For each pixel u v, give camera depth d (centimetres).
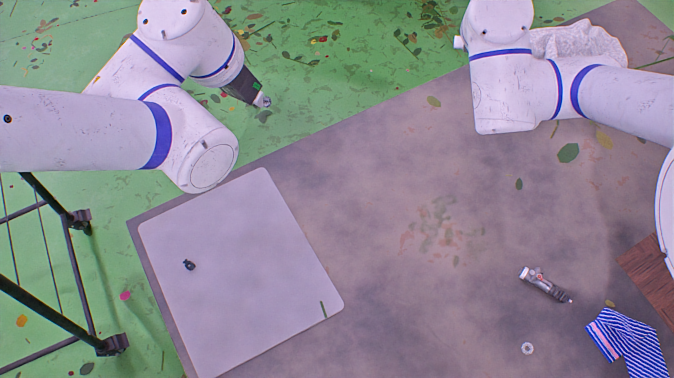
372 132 119.6
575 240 105.0
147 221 109.4
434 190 111.7
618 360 92.6
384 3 231.3
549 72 79.4
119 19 231.8
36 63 220.1
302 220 108.9
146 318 162.7
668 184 32.7
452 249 104.9
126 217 180.8
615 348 93.6
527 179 112.5
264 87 208.3
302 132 196.8
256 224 108.4
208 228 108.2
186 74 75.7
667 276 100.3
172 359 156.1
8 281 104.3
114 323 162.0
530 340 95.3
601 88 69.8
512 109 79.1
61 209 165.3
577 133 118.3
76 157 53.4
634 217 107.2
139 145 59.7
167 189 186.0
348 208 110.1
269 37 222.0
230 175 114.8
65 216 166.9
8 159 47.0
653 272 100.8
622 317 95.0
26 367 155.0
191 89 208.9
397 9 229.2
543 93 79.1
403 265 103.5
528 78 79.0
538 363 93.1
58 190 187.0
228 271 103.4
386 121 121.0
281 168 115.3
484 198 110.4
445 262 103.5
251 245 106.1
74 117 52.0
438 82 126.6
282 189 112.7
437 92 125.0
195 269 103.8
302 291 101.1
